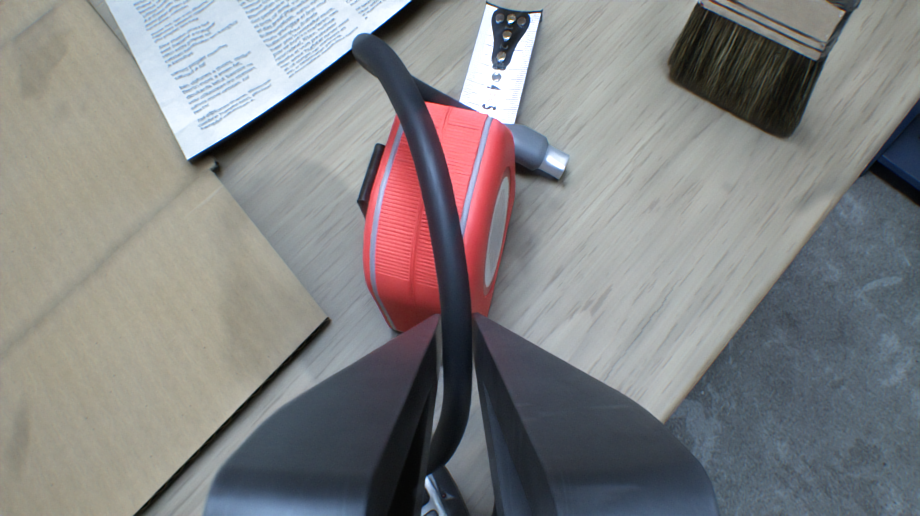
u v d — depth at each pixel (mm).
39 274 263
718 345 229
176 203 269
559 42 288
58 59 308
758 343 1135
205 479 231
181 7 322
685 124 265
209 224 263
